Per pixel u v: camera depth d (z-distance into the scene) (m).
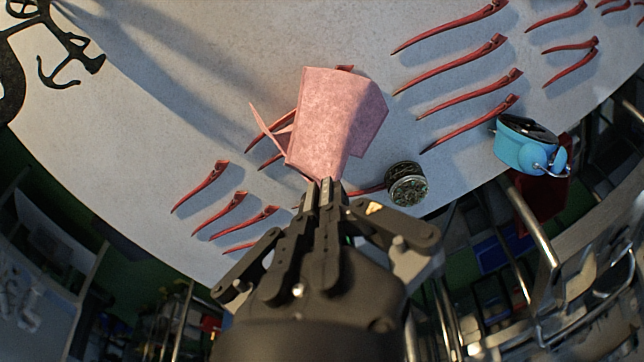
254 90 0.286
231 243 0.478
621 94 0.594
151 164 0.356
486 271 1.131
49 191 1.391
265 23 0.235
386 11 0.223
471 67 0.253
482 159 0.342
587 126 0.950
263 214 0.422
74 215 1.564
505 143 0.256
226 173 0.367
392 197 0.345
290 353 0.059
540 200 0.581
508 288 1.804
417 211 0.415
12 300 0.770
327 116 0.234
